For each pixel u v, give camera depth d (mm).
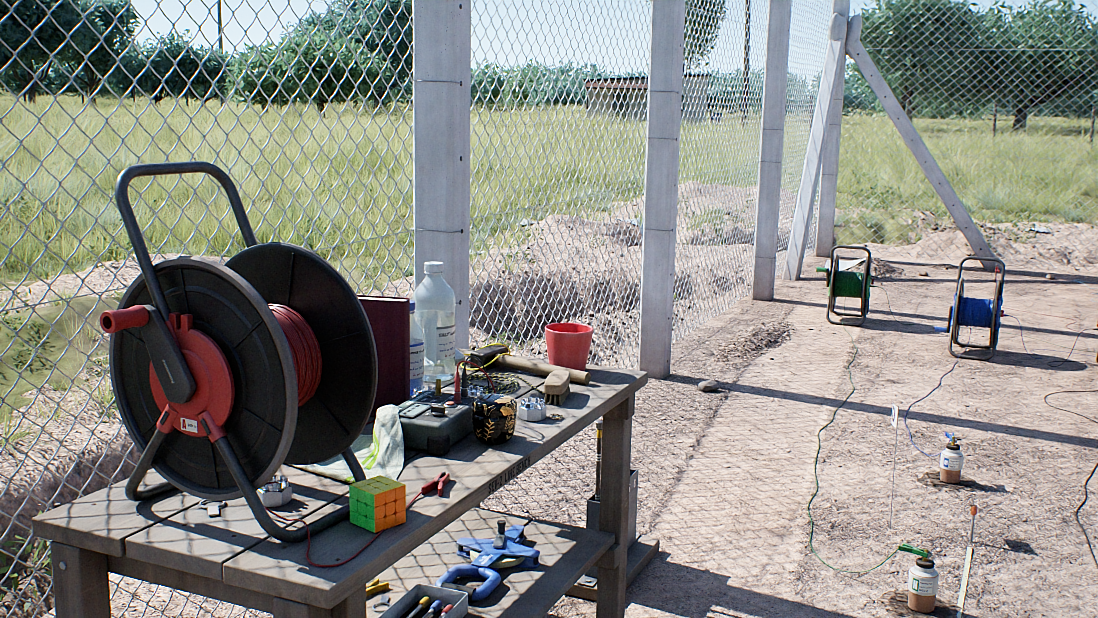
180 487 1488
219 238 8224
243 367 1406
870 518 3212
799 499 3352
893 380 4827
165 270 1435
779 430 4052
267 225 8338
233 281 1378
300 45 45795
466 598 2023
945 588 2758
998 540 3071
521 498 3308
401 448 1772
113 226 8221
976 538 3075
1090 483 3556
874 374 4926
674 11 4451
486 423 1831
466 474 1711
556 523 2476
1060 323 6194
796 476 3558
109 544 1447
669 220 4625
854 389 4660
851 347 5460
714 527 3117
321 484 1653
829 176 8502
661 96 4535
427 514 1545
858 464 3691
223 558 1384
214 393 1407
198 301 1424
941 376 4918
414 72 2811
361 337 1512
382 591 2119
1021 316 6373
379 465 1726
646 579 2769
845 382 4773
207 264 1395
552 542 2370
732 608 2622
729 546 2986
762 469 3618
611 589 2456
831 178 8499
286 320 1529
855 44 8266
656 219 4636
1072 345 5625
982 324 5302
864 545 3015
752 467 3636
